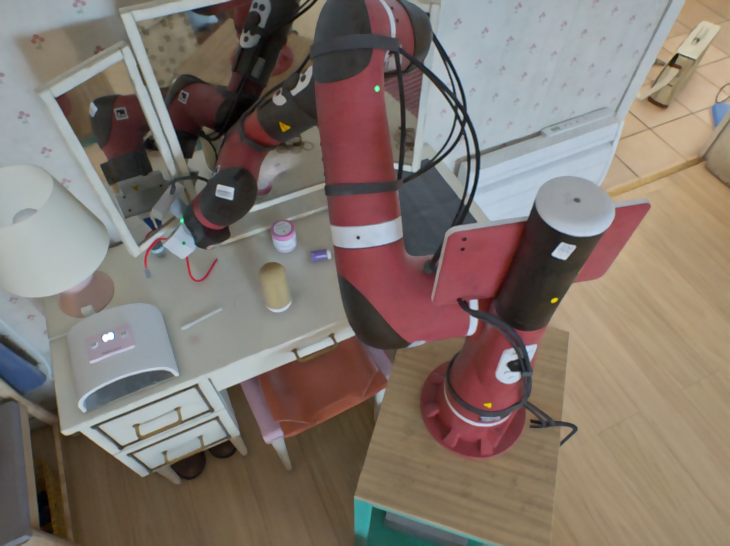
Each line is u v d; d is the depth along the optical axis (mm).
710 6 3408
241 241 1329
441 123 1514
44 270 989
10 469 1294
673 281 2168
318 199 1391
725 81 2949
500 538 916
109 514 1652
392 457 995
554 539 1616
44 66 941
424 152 1519
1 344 1332
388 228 738
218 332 1180
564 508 1667
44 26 893
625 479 1718
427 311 760
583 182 566
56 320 1196
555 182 567
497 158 1664
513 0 1284
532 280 621
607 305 2100
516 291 657
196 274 1270
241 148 1016
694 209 2396
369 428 1812
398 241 758
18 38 890
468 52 1350
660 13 1557
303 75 914
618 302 2109
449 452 1001
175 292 1240
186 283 1255
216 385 1210
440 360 1111
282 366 1433
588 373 1932
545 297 638
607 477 1722
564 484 1709
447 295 698
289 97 931
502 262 653
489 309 766
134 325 1099
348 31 674
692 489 1701
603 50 1575
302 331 1182
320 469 1733
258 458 1753
